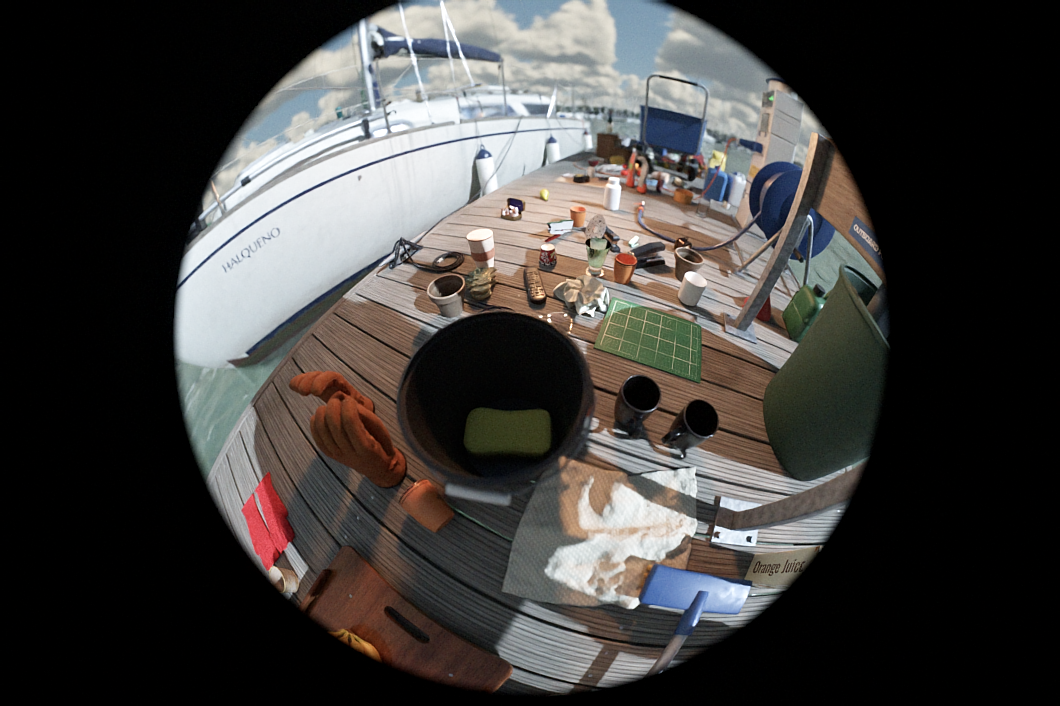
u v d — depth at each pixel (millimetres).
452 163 1652
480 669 159
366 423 366
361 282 933
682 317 707
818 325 310
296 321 1535
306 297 1454
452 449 406
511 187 1617
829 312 271
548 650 206
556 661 187
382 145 1144
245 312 1026
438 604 268
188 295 537
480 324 413
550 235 1065
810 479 299
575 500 405
